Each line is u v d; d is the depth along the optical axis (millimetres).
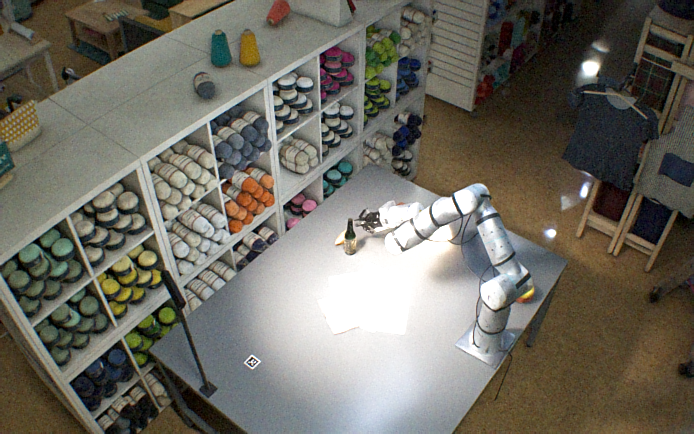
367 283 2892
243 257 3129
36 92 5087
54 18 6989
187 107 2460
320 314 2755
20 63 4388
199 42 2894
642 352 3490
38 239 2192
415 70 3830
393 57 3443
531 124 5264
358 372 2531
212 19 3091
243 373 2510
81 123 2381
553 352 3509
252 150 2747
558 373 3398
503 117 5329
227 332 2665
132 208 2300
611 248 4076
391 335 2676
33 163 2183
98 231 2259
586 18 7071
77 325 2296
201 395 2421
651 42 3177
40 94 5058
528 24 5467
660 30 3011
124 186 2398
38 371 2813
